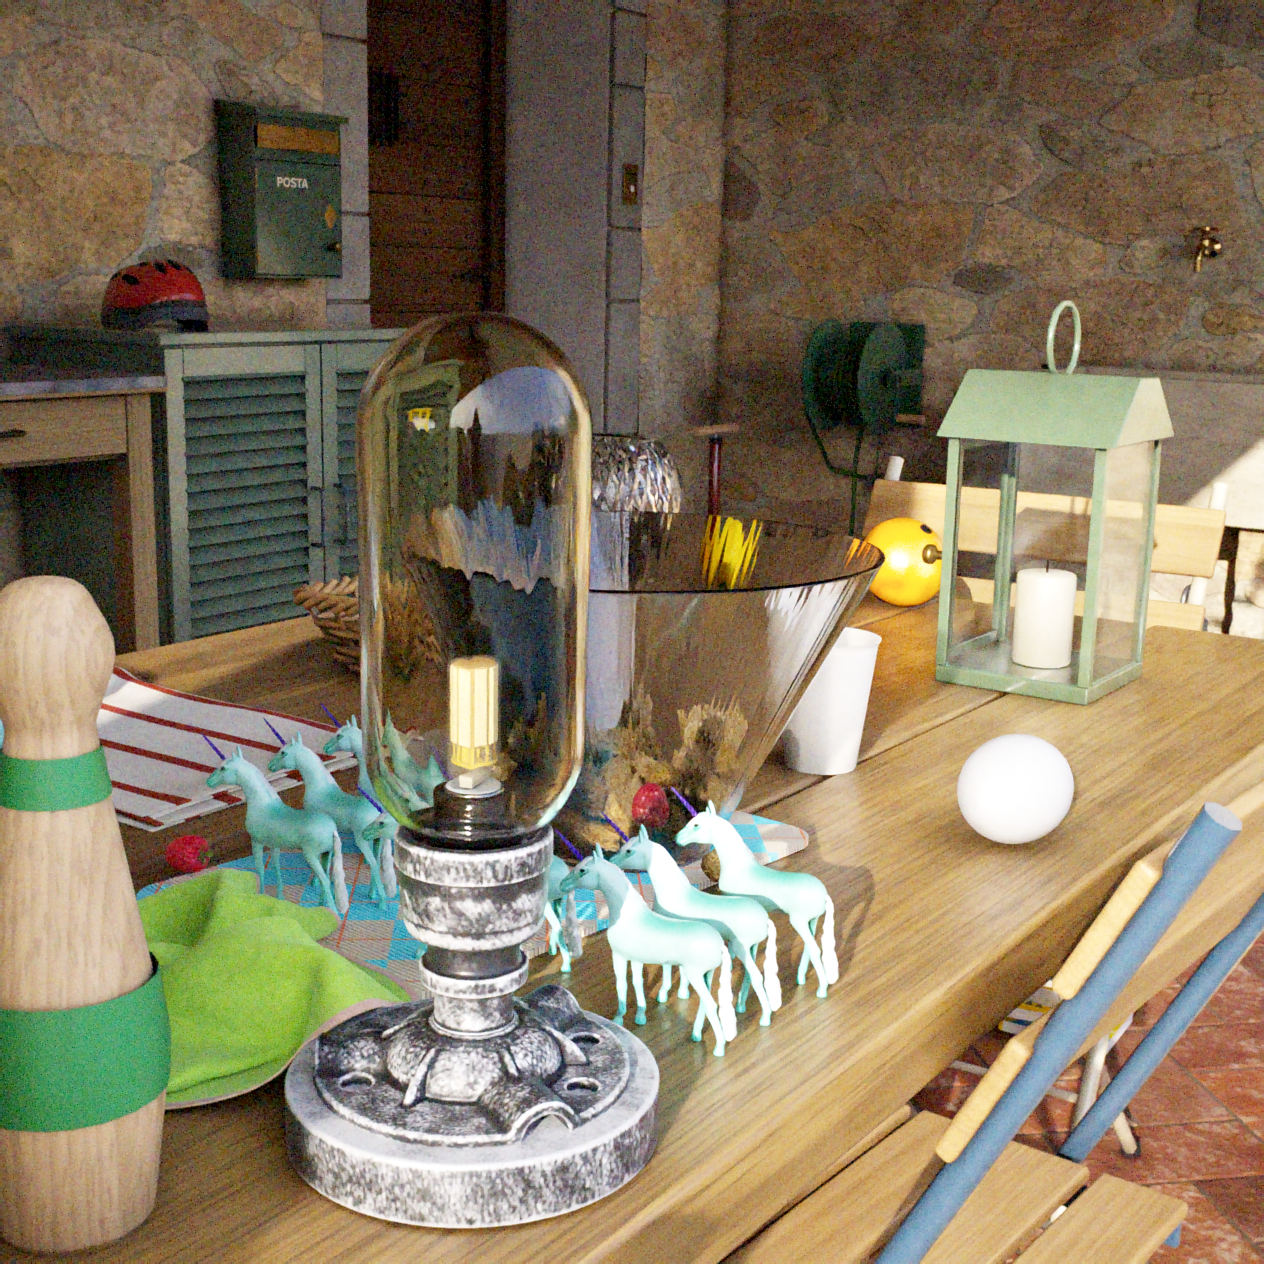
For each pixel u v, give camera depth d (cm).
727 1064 71.8
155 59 374.8
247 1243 58.0
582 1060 65.0
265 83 401.6
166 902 83.6
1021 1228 114.2
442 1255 57.5
